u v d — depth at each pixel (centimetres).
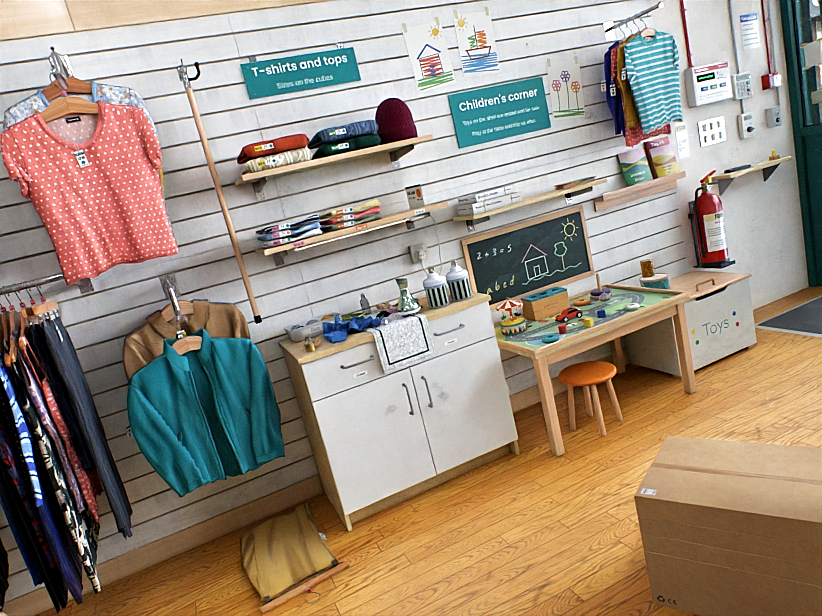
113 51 231.1
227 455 231.7
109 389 243.8
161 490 254.5
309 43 259.3
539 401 325.1
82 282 229.3
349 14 264.7
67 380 199.1
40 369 205.4
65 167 198.5
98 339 239.3
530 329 288.5
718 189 363.4
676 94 307.5
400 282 247.1
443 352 250.8
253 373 228.7
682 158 349.6
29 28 219.0
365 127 247.0
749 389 281.3
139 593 237.4
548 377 256.6
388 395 243.1
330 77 263.7
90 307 237.1
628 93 301.9
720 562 153.5
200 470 224.7
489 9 290.6
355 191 274.0
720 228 341.6
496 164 300.7
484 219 283.3
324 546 236.2
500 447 274.9
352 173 272.6
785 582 144.9
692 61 345.3
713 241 343.3
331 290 274.4
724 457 170.0
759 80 367.3
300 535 248.9
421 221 288.1
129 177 206.2
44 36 222.1
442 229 292.9
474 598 189.2
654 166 334.5
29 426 196.7
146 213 209.0
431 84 282.8
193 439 223.7
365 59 269.5
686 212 355.3
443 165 289.6
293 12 255.4
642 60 297.6
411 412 246.6
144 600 231.9
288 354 245.6
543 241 315.0
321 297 272.9
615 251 335.5
